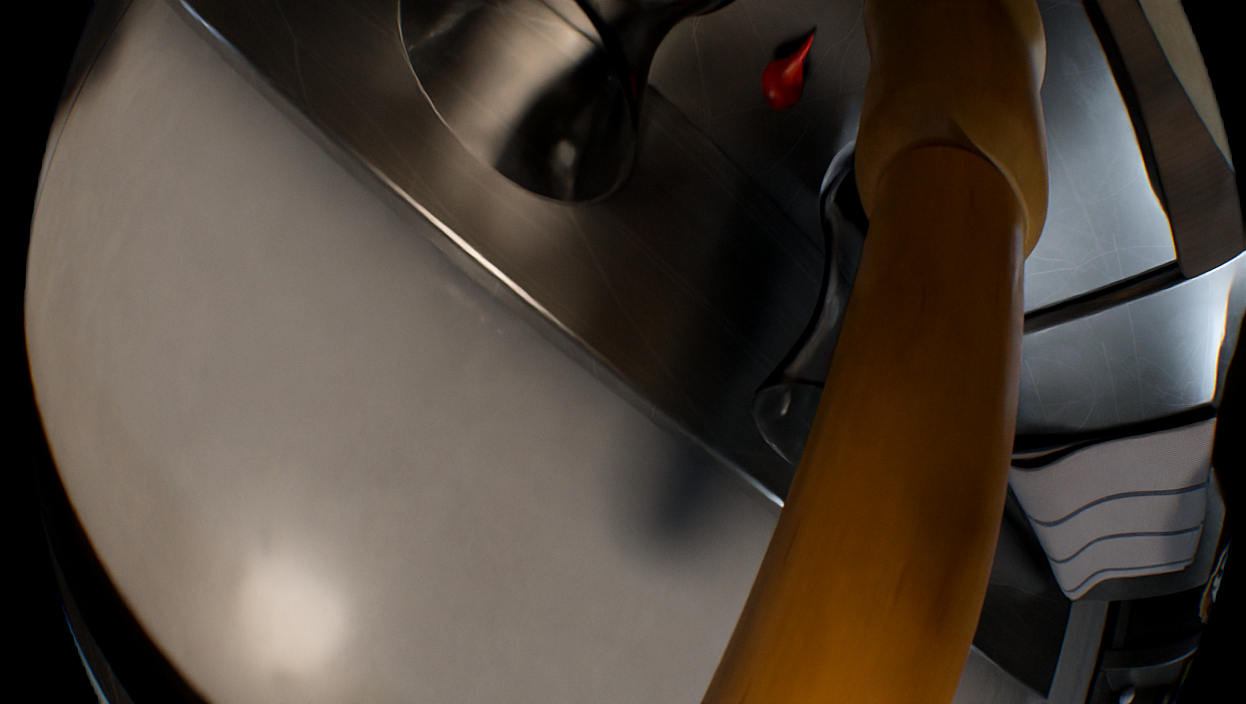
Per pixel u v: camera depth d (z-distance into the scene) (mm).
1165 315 106
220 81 149
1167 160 63
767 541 222
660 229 190
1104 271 124
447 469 174
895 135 73
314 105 143
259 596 134
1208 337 85
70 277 97
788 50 153
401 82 157
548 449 190
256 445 144
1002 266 56
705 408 185
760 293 204
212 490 132
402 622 157
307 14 144
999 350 52
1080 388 171
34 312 69
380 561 158
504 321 191
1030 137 60
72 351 97
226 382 141
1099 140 95
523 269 166
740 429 190
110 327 114
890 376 54
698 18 161
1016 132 59
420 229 165
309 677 136
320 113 143
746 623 53
